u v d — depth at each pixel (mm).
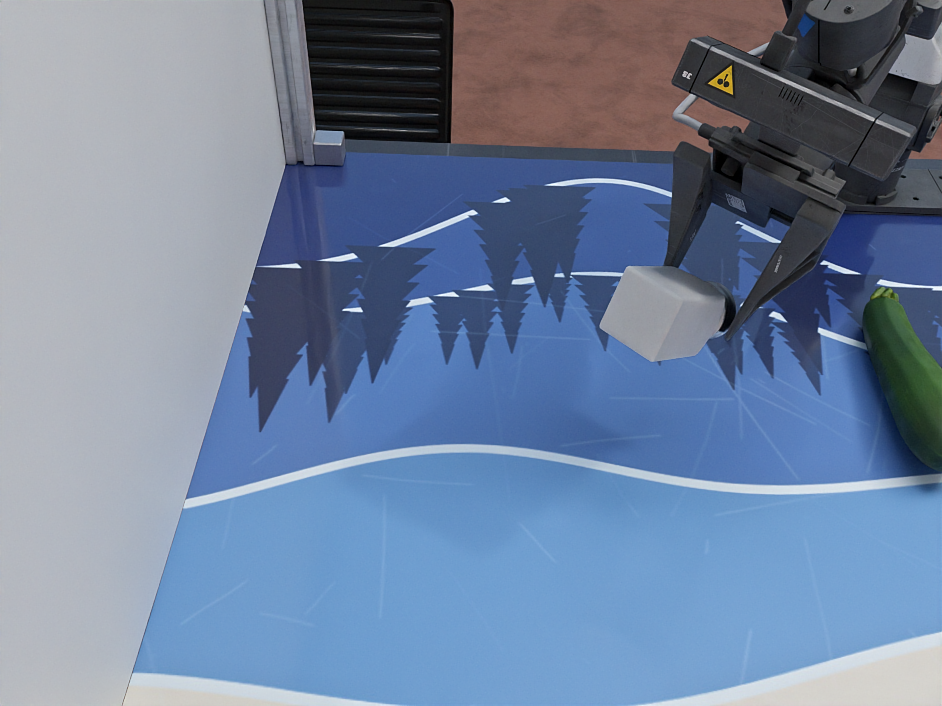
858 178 898
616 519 641
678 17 2939
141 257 539
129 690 543
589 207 911
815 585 608
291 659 559
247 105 779
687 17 2941
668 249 593
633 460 680
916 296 827
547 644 572
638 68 2684
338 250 849
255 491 649
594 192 931
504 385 731
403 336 768
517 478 664
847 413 721
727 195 594
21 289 396
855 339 783
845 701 552
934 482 674
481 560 614
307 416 701
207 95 662
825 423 713
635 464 677
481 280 825
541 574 607
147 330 553
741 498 658
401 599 591
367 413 705
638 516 643
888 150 455
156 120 557
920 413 662
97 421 483
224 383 723
